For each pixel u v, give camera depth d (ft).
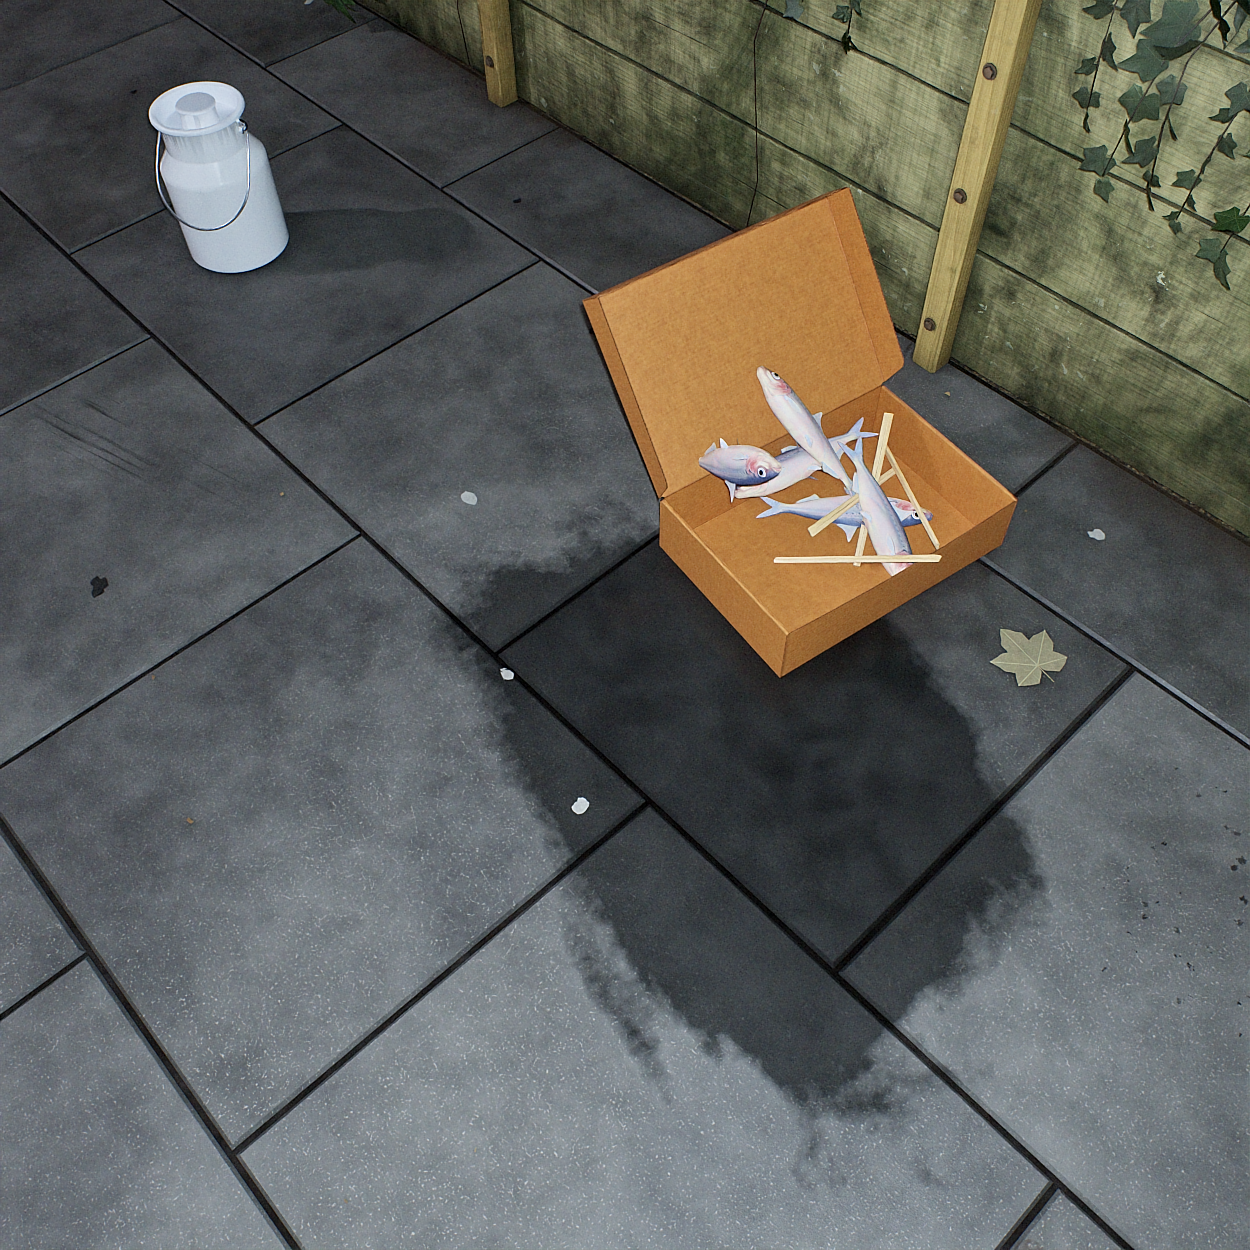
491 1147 4.059
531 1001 4.353
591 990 4.374
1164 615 5.336
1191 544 5.575
